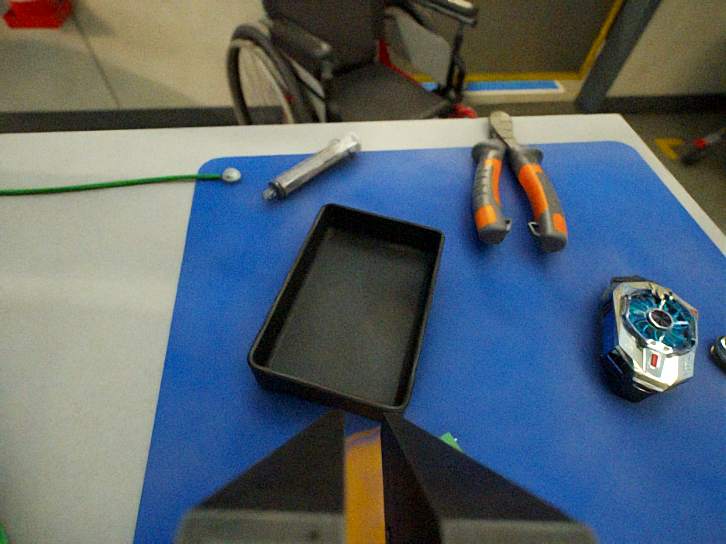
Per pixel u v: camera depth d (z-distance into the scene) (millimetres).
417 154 362
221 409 219
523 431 222
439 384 235
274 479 74
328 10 1269
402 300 263
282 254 285
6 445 205
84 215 299
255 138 365
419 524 75
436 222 313
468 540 59
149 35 1475
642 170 367
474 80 1985
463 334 255
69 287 262
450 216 318
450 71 1251
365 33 1373
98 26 1428
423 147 372
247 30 1133
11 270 267
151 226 296
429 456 96
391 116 1210
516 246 303
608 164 369
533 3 1736
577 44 1919
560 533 61
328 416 135
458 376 239
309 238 257
